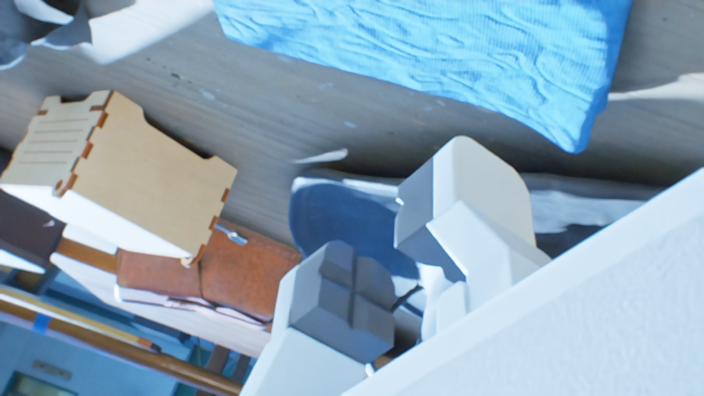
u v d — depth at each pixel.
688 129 0.226
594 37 0.182
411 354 0.104
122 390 10.714
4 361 10.719
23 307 1.957
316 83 0.282
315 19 0.221
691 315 0.072
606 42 0.182
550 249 0.319
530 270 0.111
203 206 0.395
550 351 0.083
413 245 0.137
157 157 0.377
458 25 0.199
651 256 0.079
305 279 0.159
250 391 0.152
